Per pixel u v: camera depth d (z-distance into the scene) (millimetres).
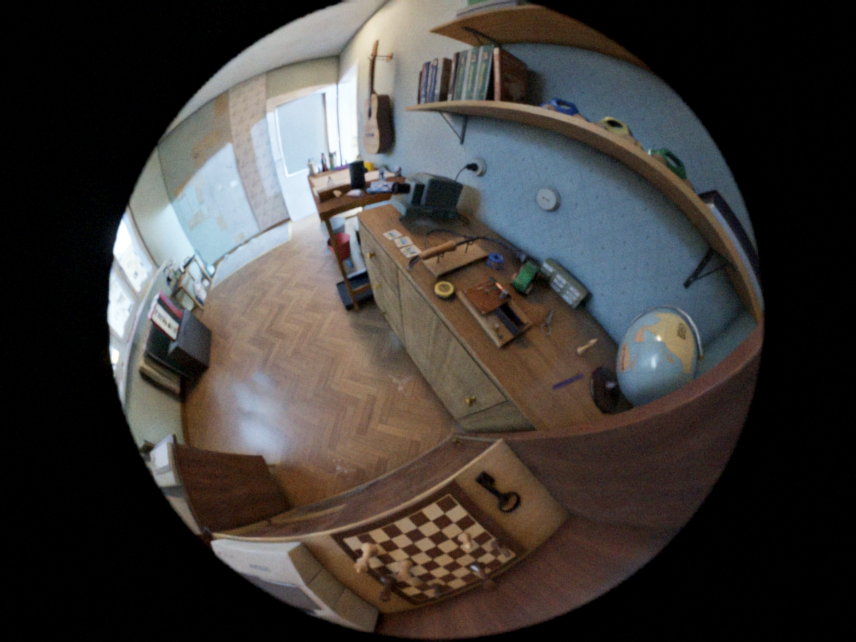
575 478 146
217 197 996
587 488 126
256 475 394
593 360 387
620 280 366
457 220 709
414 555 135
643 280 298
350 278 1427
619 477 80
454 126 533
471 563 122
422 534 170
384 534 162
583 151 269
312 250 1716
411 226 651
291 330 1164
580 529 113
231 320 1115
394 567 109
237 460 345
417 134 714
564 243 484
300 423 817
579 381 353
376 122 724
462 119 483
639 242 271
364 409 941
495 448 289
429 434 898
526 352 392
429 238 610
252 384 869
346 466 730
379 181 888
